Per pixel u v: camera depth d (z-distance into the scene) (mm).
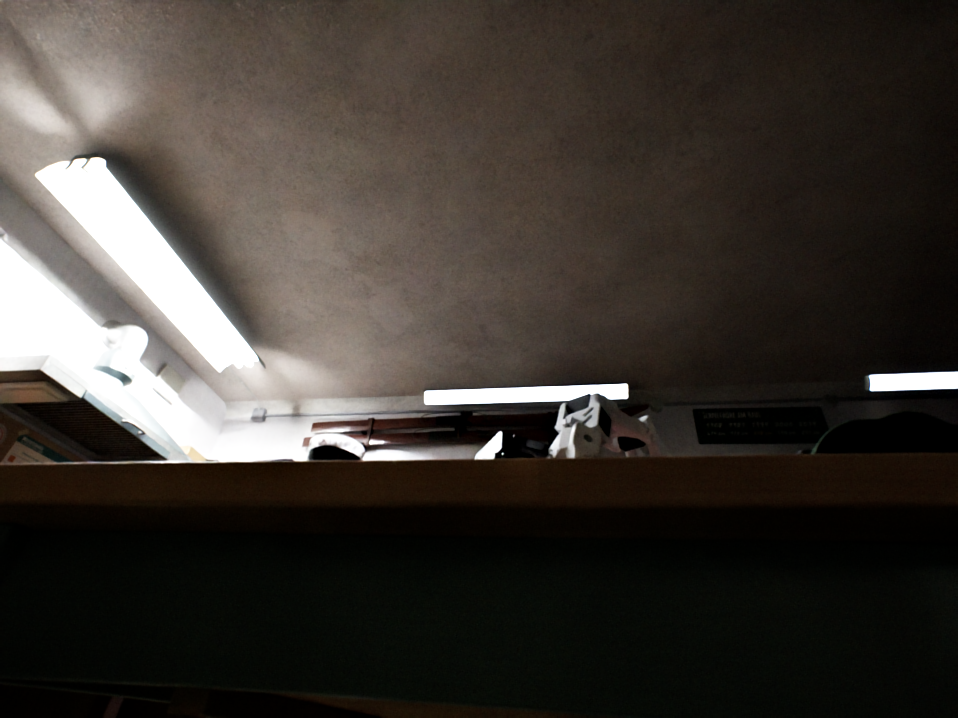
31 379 1900
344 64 1670
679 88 1660
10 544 450
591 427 567
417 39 1596
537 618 360
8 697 1958
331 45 1627
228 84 1747
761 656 326
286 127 1855
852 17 1484
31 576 442
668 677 327
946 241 2060
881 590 338
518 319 2591
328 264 2377
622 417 653
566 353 2780
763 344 2616
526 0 1496
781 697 312
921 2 1451
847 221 2012
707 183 1921
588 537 388
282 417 3371
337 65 1673
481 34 1573
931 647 317
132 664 384
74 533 461
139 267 2336
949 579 336
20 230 2189
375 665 357
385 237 2229
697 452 2776
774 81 1626
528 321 2597
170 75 1738
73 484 419
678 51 1575
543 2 1497
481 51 1611
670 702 319
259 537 430
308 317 2686
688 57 1587
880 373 2739
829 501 319
